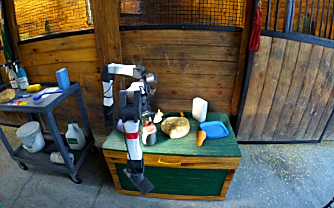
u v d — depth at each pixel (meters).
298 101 1.477
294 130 1.648
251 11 1.208
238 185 1.378
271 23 4.218
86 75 1.663
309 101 1.459
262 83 1.439
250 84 1.458
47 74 1.695
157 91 1.678
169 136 1.165
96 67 1.610
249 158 1.655
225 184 1.132
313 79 1.344
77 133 1.484
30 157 1.403
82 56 1.563
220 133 1.176
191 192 1.222
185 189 1.207
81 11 4.563
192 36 1.390
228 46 1.407
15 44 1.515
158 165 1.086
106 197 1.302
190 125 1.274
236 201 1.241
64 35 1.461
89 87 1.728
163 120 1.339
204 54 1.456
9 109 1.029
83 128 2.023
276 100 1.502
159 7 4.390
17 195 1.189
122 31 1.420
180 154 1.017
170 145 1.085
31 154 1.440
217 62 1.478
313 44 1.190
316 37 1.148
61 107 1.901
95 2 1.285
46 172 1.482
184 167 1.073
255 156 1.672
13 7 1.347
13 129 2.099
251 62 1.353
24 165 1.422
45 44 1.522
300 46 1.222
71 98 1.820
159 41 1.439
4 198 1.125
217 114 1.402
